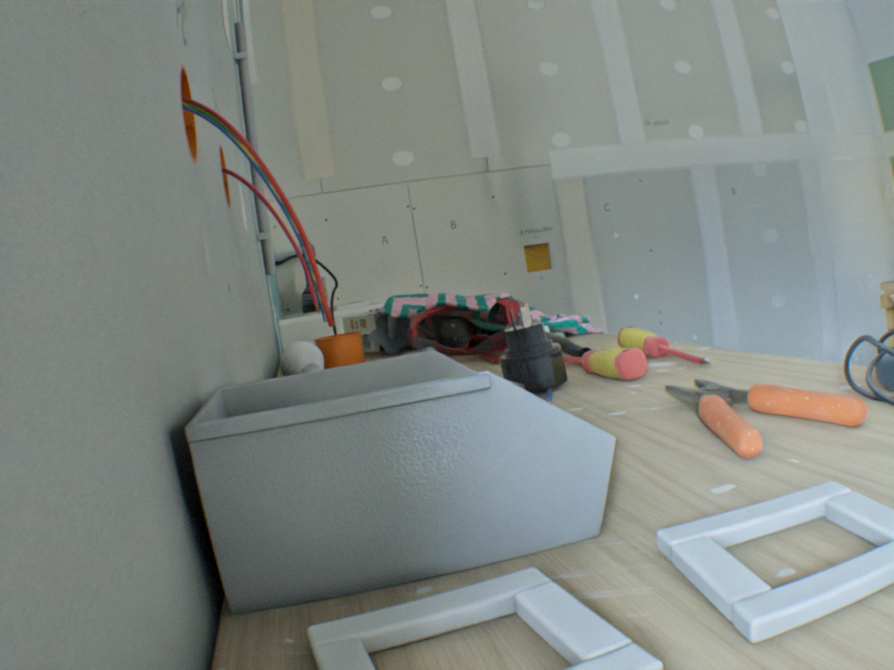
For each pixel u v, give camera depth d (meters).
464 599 0.220
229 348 0.513
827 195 2.841
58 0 0.154
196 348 0.354
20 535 0.102
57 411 0.136
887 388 0.385
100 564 0.142
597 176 2.600
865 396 0.382
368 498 0.254
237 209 0.833
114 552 0.154
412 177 2.458
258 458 0.245
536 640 0.201
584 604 0.219
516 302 0.920
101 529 0.149
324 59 2.374
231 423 0.240
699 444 0.373
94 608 0.129
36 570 0.105
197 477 0.241
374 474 0.254
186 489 0.261
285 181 2.367
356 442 0.252
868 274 2.911
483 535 0.264
